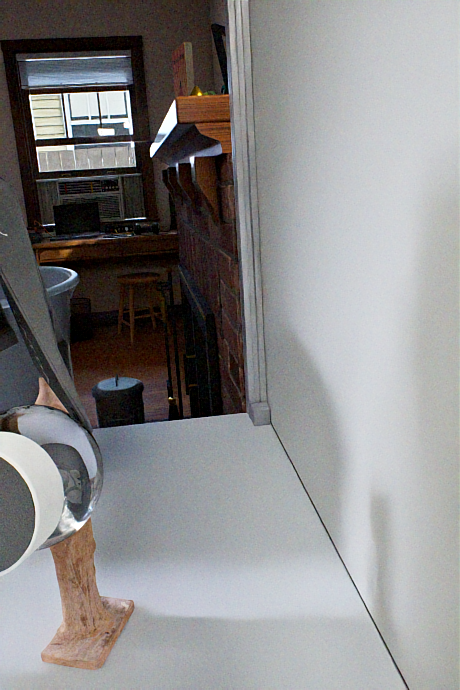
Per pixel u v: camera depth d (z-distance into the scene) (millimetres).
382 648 480
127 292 4781
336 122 485
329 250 537
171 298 2553
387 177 393
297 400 726
